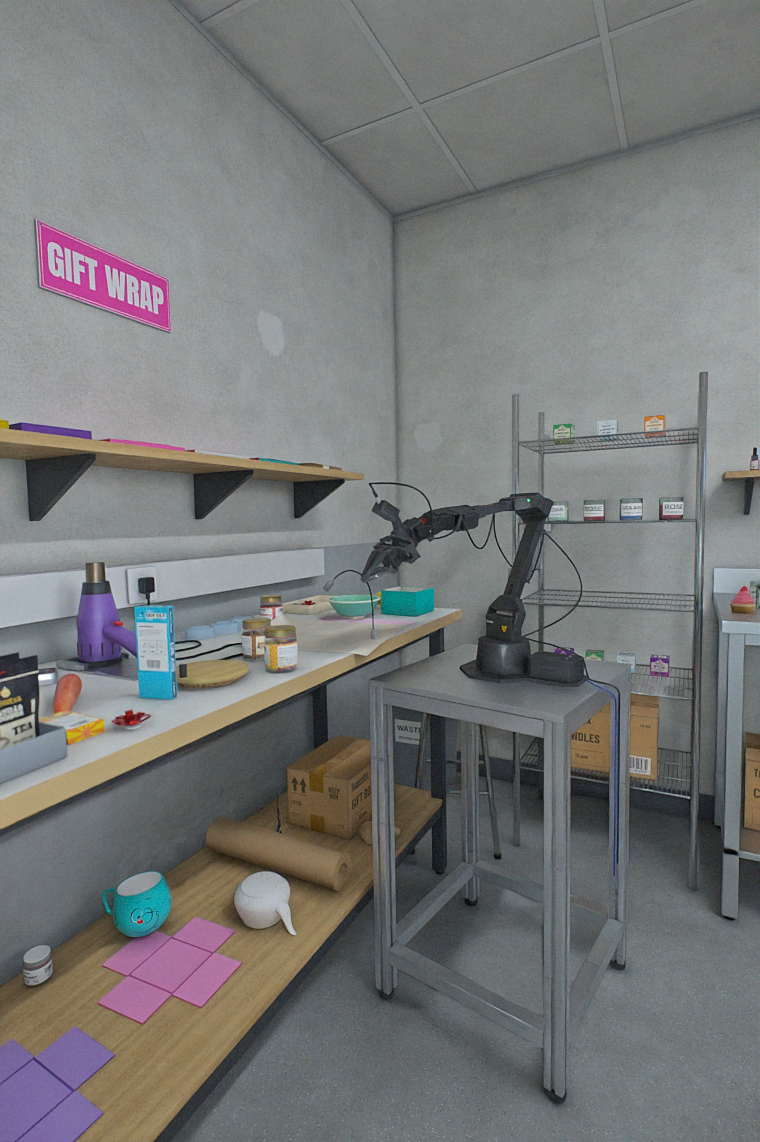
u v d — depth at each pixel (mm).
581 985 1326
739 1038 1339
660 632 2330
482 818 2344
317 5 1598
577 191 2348
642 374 2290
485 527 2632
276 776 2022
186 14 1603
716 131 2118
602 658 2199
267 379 1942
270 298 1948
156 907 1308
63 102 1301
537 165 2345
